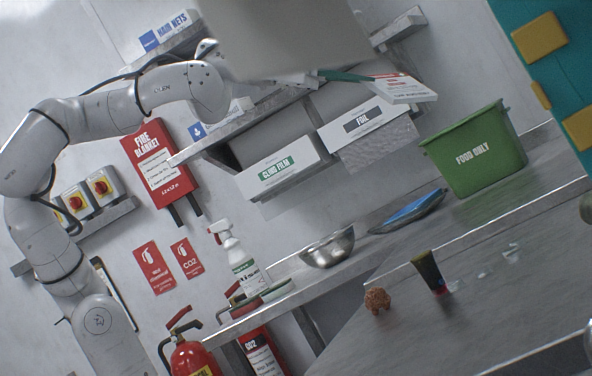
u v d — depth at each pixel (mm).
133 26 3570
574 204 1807
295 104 3286
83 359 3855
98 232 3748
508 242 1783
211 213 3588
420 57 3261
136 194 3672
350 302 3472
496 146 2742
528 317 1189
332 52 404
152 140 3566
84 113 1726
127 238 3713
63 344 3873
